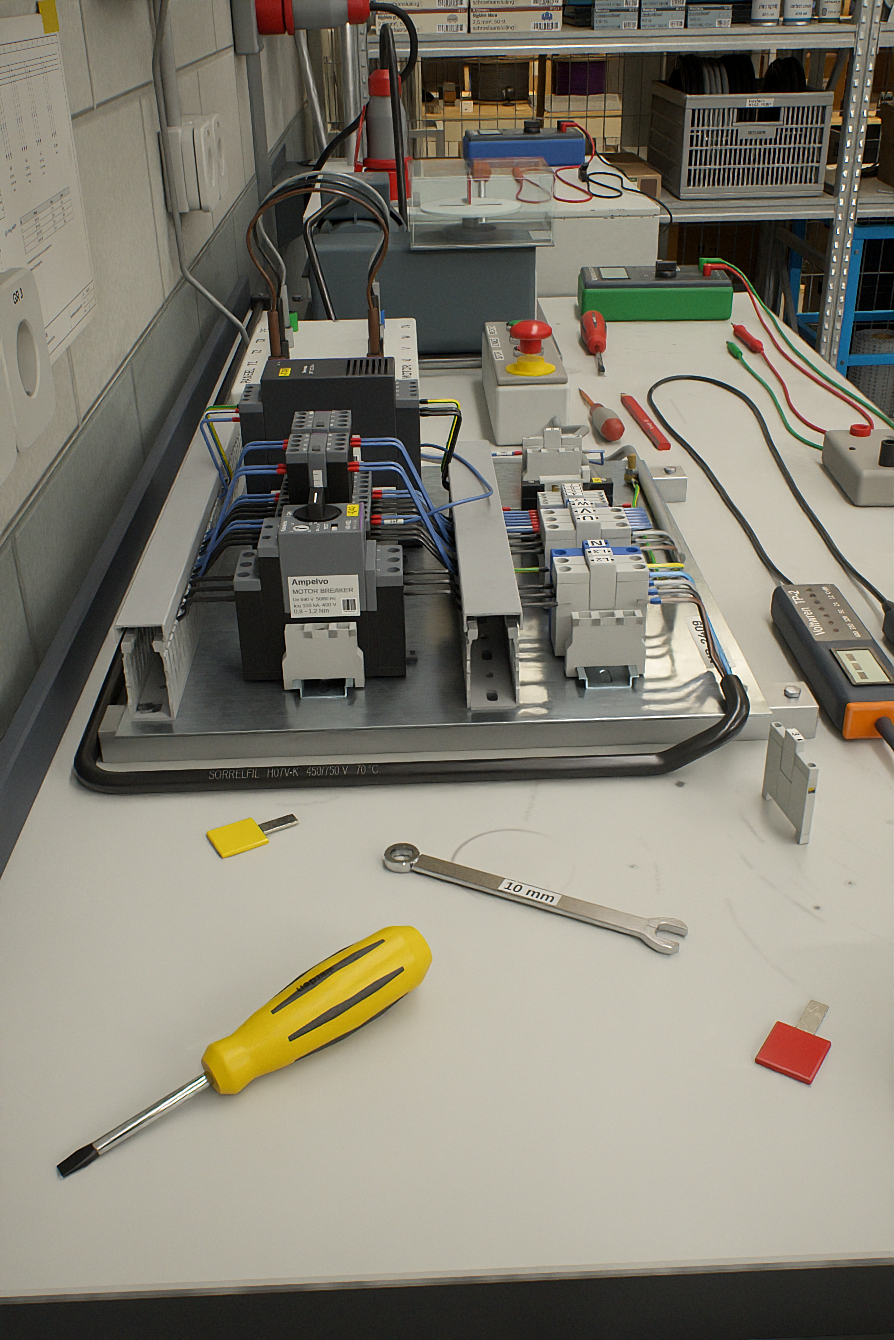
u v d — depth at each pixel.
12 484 0.790
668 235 3.759
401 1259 0.450
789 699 0.744
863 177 3.409
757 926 0.602
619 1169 0.482
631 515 0.898
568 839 0.665
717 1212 0.464
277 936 0.602
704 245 3.876
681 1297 0.451
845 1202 0.467
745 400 1.323
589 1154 0.488
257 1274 0.446
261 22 1.920
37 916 0.618
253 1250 0.454
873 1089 0.514
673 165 3.192
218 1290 0.442
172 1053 0.538
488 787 0.709
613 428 1.202
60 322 0.901
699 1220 0.462
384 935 0.548
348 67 2.166
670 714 0.726
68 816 0.691
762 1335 0.463
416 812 0.689
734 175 3.277
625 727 0.738
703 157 3.075
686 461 1.169
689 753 0.705
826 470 1.142
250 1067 0.511
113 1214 0.468
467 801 0.697
